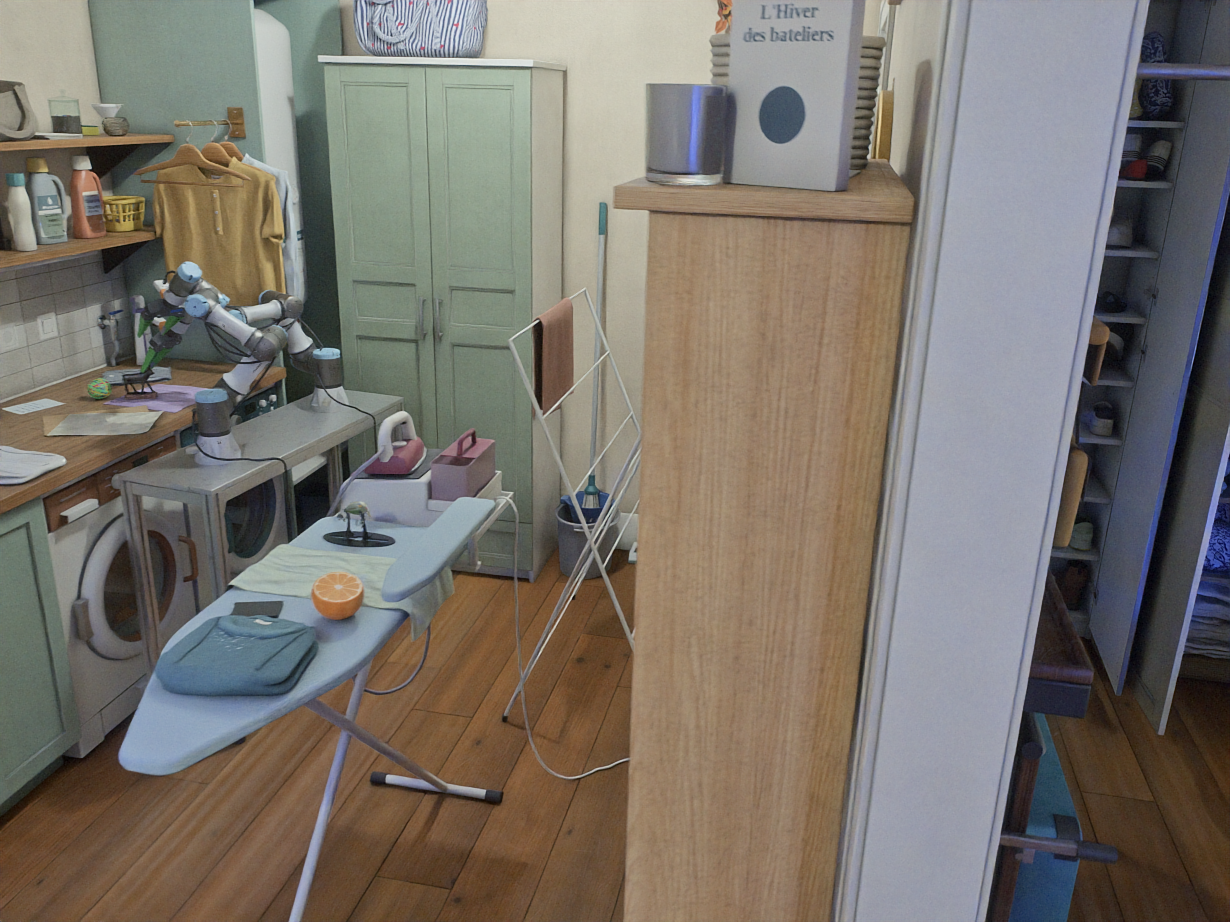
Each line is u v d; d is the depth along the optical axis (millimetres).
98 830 2758
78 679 2973
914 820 1054
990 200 853
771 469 1053
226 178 3485
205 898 2536
